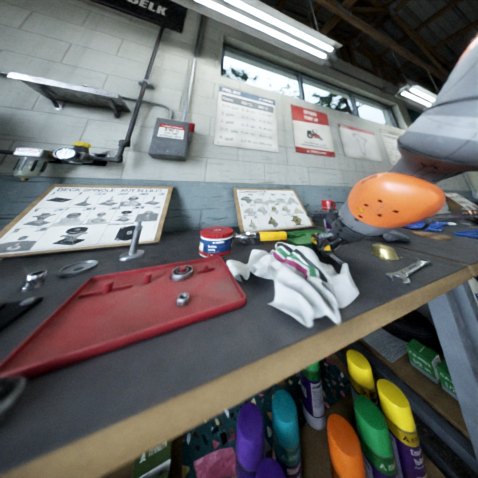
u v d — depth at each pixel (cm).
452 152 19.7
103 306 24.0
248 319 22.1
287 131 119.7
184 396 14.0
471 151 18.5
